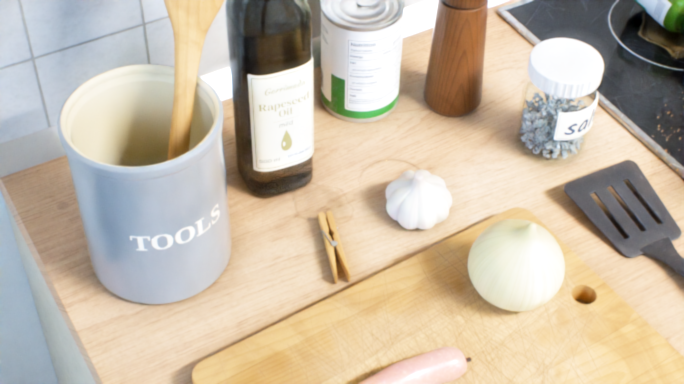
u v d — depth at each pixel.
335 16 0.952
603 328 0.825
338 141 0.995
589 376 0.793
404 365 0.768
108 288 0.859
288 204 0.937
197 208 0.800
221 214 0.837
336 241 0.891
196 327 0.842
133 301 0.854
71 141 0.782
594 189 0.936
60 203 0.933
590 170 0.973
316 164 0.973
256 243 0.904
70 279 0.874
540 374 0.794
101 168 0.750
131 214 0.780
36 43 0.904
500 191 0.952
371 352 0.805
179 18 0.792
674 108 1.028
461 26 0.950
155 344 0.829
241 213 0.928
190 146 0.873
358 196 0.945
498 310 0.835
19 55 0.903
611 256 0.901
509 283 0.798
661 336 0.821
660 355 0.808
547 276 0.801
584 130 0.953
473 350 0.808
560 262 0.811
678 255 0.891
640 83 1.053
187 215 0.796
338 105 1.006
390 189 0.918
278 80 0.849
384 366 0.797
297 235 0.912
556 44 0.945
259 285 0.872
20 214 0.923
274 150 0.900
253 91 0.853
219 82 1.028
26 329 1.130
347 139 0.997
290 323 0.823
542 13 1.132
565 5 1.142
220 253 0.859
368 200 0.942
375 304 0.838
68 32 0.913
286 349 0.806
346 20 0.947
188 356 0.822
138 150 0.881
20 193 0.941
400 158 0.980
